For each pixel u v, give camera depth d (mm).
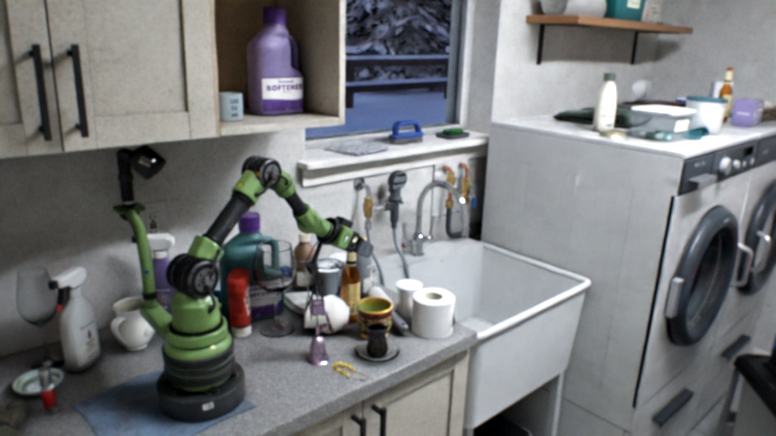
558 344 1944
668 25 2687
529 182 2121
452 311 1497
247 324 1454
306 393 1249
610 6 2432
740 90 2906
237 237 1499
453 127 2395
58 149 1031
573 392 2139
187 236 1586
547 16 2267
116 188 1427
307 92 1544
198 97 1183
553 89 2596
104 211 1421
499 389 1759
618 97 3017
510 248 2239
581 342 2075
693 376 2328
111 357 1355
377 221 2059
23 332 1359
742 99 2323
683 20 3048
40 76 947
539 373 1913
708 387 2566
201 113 1196
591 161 1922
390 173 2044
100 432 1097
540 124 2147
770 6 2740
